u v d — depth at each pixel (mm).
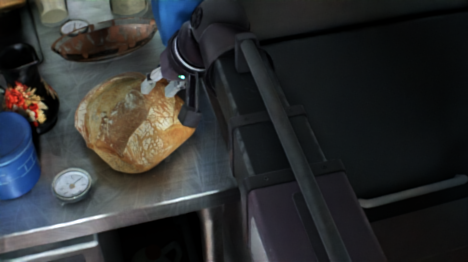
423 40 1152
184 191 989
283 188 559
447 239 1307
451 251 1353
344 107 1121
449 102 1158
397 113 1139
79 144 1064
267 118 630
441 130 1154
